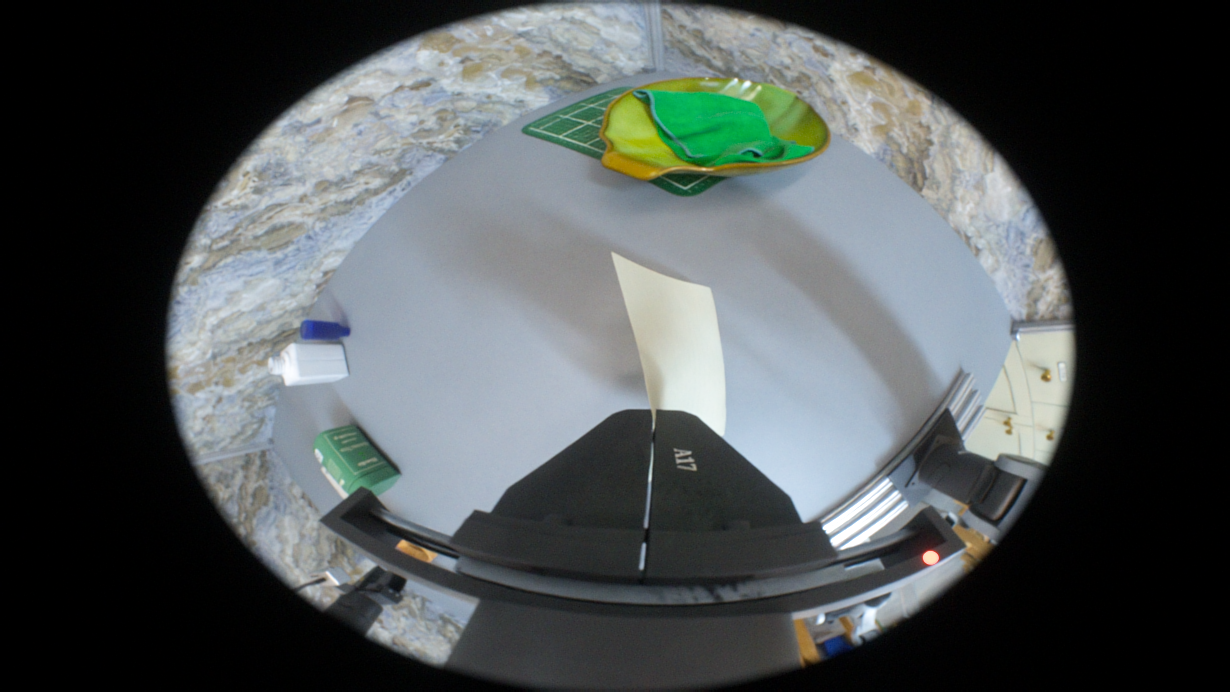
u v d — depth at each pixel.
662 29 0.128
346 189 0.203
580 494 0.061
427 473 0.277
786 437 0.237
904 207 0.217
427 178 0.288
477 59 0.117
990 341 0.196
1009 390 0.276
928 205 0.210
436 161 0.273
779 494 0.056
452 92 0.160
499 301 0.267
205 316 0.109
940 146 0.104
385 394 0.284
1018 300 0.153
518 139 0.273
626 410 0.112
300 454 0.323
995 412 0.343
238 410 0.224
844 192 0.229
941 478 0.146
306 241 0.215
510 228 0.268
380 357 0.285
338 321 0.298
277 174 0.096
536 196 0.267
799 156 0.157
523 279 0.265
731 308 0.245
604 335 0.256
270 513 0.193
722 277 0.246
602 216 0.258
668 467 0.072
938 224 0.209
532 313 0.263
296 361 0.206
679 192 0.248
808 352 0.237
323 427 0.305
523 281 0.265
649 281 0.132
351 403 0.293
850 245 0.231
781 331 0.240
